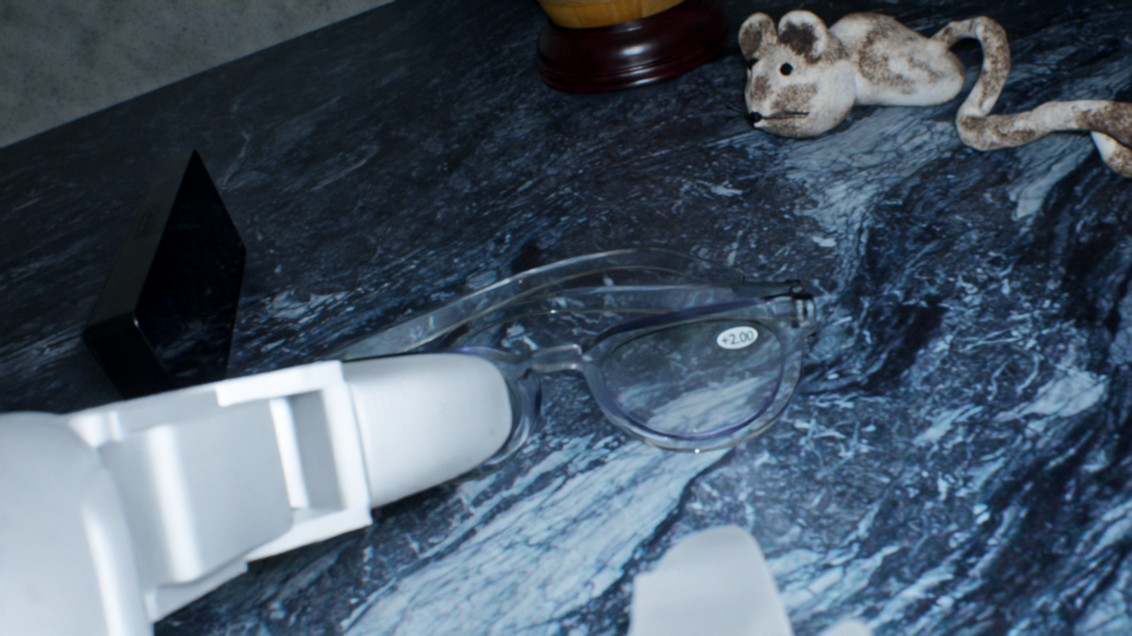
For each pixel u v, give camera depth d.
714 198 0.382
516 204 0.422
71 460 0.076
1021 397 0.247
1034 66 0.417
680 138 0.441
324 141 0.561
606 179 0.422
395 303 0.371
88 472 0.079
